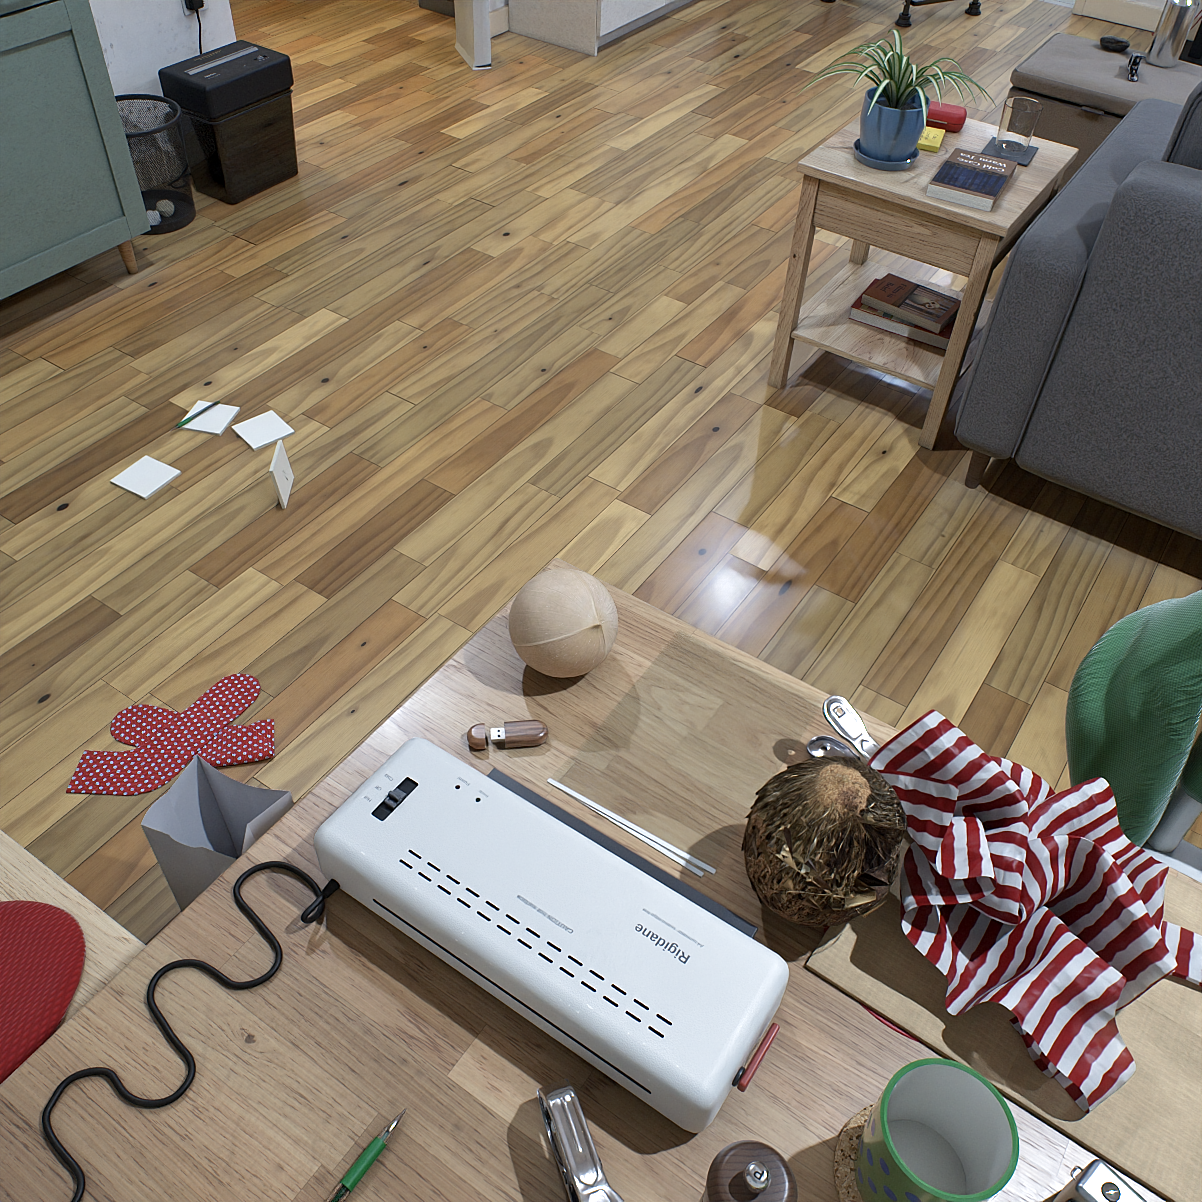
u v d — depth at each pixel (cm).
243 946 82.3
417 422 249.0
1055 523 234.0
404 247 304.1
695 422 253.5
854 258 276.1
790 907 80.3
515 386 260.4
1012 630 211.4
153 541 218.3
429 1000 80.0
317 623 204.9
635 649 104.7
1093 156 224.6
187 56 314.5
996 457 226.4
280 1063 76.4
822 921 80.4
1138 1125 75.5
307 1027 78.2
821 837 77.1
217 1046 77.0
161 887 166.1
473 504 230.2
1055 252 195.8
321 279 290.4
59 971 109.1
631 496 234.2
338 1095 75.1
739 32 433.8
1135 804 119.8
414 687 195.2
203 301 280.4
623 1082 74.3
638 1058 71.5
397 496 231.0
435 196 326.0
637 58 409.8
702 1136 74.2
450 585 213.3
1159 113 239.0
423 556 218.7
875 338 252.3
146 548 216.9
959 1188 71.5
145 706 189.3
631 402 257.9
